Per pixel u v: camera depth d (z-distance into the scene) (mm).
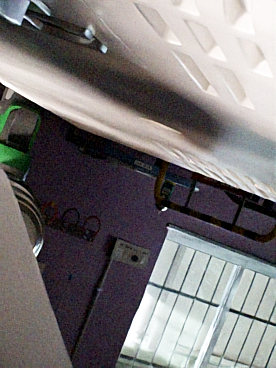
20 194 523
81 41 181
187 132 287
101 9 144
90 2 142
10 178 551
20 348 60
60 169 5664
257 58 147
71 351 5903
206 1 116
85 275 5861
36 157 5578
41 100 392
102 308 5957
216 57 149
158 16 144
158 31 147
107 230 5882
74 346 5907
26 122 585
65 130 5637
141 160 5351
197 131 272
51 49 215
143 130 343
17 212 74
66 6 153
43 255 5704
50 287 5761
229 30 125
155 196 4298
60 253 5756
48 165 5623
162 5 125
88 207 5794
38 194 5623
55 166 5645
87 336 5939
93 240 5826
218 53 148
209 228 6238
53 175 5649
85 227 5807
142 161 5356
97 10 147
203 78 186
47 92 339
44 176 5622
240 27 122
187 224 6152
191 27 135
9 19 152
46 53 226
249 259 6564
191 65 173
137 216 5966
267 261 6478
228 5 117
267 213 3948
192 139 304
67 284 5813
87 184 5765
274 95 161
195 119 244
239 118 209
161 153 433
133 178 5908
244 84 162
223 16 119
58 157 5645
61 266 5773
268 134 217
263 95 166
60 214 5713
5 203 71
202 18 124
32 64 263
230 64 149
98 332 5972
